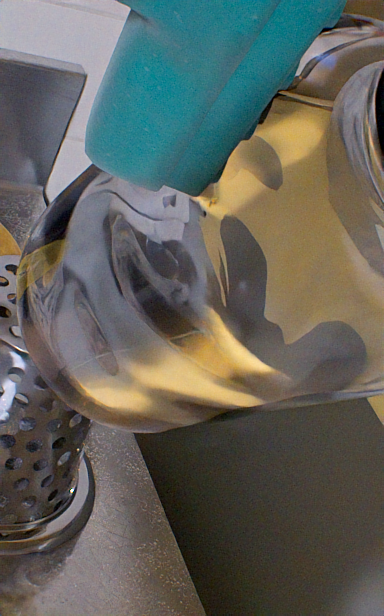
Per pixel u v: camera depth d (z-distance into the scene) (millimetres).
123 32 76
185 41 65
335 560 504
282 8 60
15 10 698
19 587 479
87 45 734
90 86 757
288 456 550
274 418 565
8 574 475
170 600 511
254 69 67
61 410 448
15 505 467
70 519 494
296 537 535
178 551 540
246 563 572
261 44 64
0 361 431
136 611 496
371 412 494
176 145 78
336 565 503
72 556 509
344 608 493
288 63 65
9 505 466
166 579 521
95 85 758
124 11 726
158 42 68
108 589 501
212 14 61
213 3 60
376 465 486
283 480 551
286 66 66
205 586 607
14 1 693
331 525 511
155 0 62
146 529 544
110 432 595
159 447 675
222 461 606
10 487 461
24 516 474
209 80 69
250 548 571
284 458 553
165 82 71
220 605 590
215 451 614
